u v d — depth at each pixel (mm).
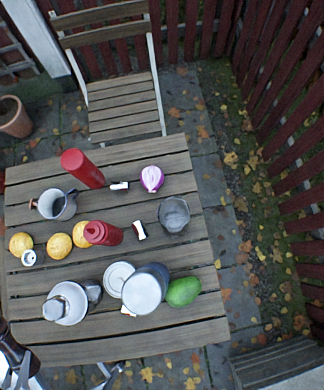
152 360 1165
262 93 1278
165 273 492
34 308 596
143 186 689
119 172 703
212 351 1171
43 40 1196
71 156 493
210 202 1407
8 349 356
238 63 1493
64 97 1659
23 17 1030
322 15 681
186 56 1594
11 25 1083
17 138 1575
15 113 1376
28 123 1507
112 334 577
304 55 1650
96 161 716
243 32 1293
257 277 1273
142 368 1156
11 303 600
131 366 1158
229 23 1378
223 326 576
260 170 1455
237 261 1301
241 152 1495
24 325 583
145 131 1047
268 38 1051
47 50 1266
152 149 723
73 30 1225
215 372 1137
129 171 704
